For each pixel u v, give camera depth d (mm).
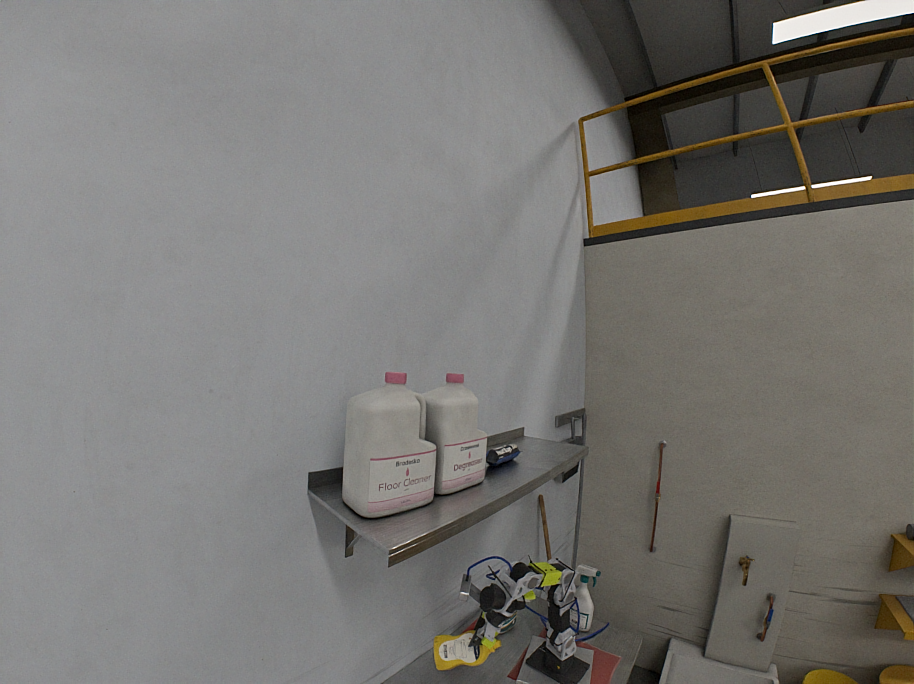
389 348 876
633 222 2016
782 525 1086
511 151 1502
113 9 388
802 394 1210
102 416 400
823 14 1843
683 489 1510
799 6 2847
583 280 2136
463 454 747
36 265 341
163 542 433
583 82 2925
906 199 925
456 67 1220
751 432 1345
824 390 1140
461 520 594
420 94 1040
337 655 634
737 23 3376
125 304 444
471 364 1139
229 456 550
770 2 2989
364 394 659
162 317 489
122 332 437
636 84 5254
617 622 1522
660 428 1672
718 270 1596
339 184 789
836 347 1130
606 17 4050
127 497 406
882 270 1006
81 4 344
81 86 372
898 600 617
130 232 452
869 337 1024
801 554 1026
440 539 546
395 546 471
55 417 346
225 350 569
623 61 4809
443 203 1089
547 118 1943
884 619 621
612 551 1675
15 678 184
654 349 1781
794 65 3454
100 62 390
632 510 1666
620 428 1828
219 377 556
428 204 1032
